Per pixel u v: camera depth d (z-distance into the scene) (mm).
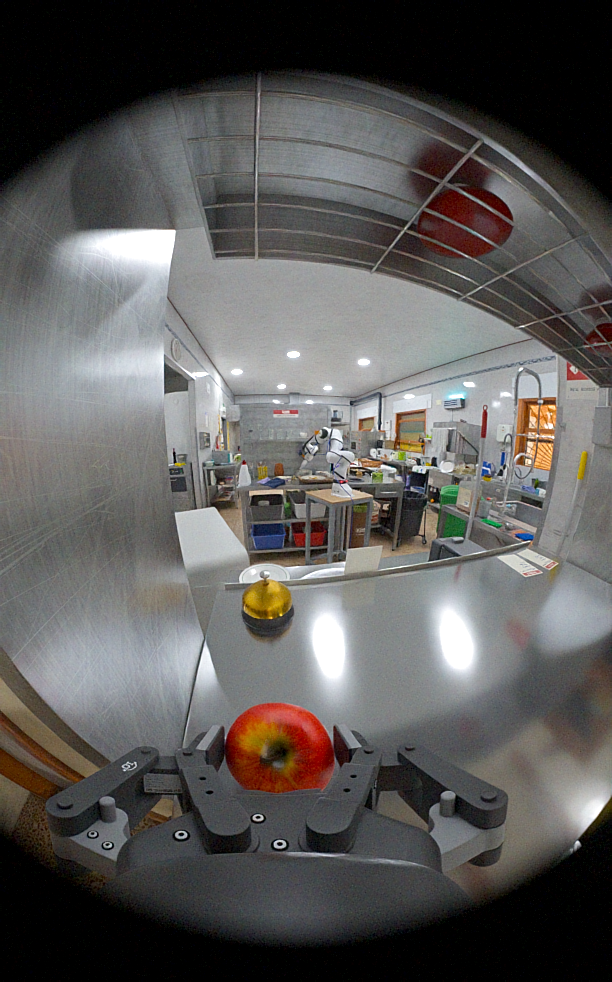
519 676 191
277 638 310
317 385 7532
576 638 207
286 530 2801
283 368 5541
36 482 69
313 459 2918
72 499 93
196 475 4009
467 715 168
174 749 139
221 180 90
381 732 172
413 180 82
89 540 105
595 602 257
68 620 79
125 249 90
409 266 168
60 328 66
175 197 103
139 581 157
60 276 53
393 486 2517
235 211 121
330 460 1978
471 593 374
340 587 429
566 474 722
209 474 4772
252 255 155
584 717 103
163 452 215
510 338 2371
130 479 154
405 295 2069
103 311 93
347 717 193
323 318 2892
